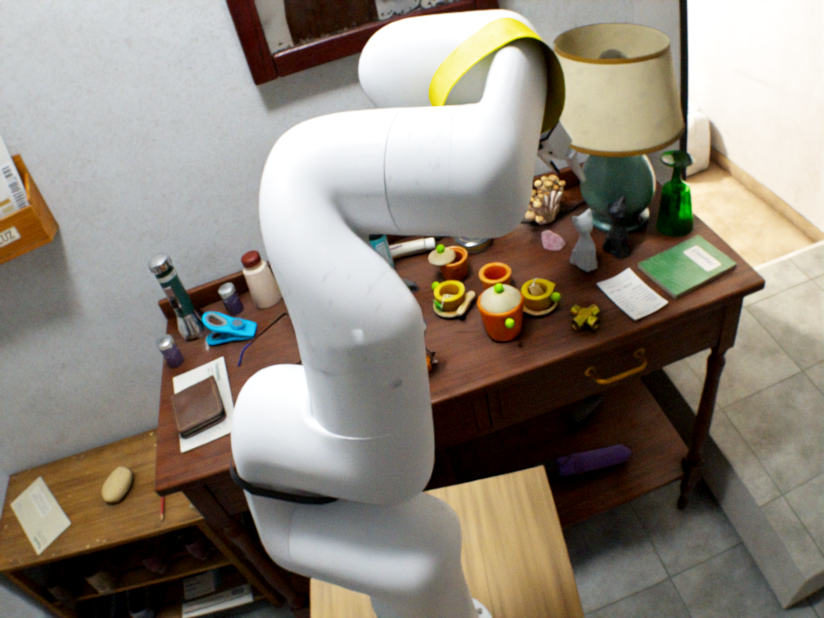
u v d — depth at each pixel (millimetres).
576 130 977
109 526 1244
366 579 459
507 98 359
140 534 1215
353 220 395
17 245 1013
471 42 401
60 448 1428
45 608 1381
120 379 1344
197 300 1238
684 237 1093
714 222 2357
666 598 1351
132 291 1214
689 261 1029
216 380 1071
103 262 1155
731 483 1398
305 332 378
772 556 1252
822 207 2032
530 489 807
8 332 1185
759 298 1758
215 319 1209
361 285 366
